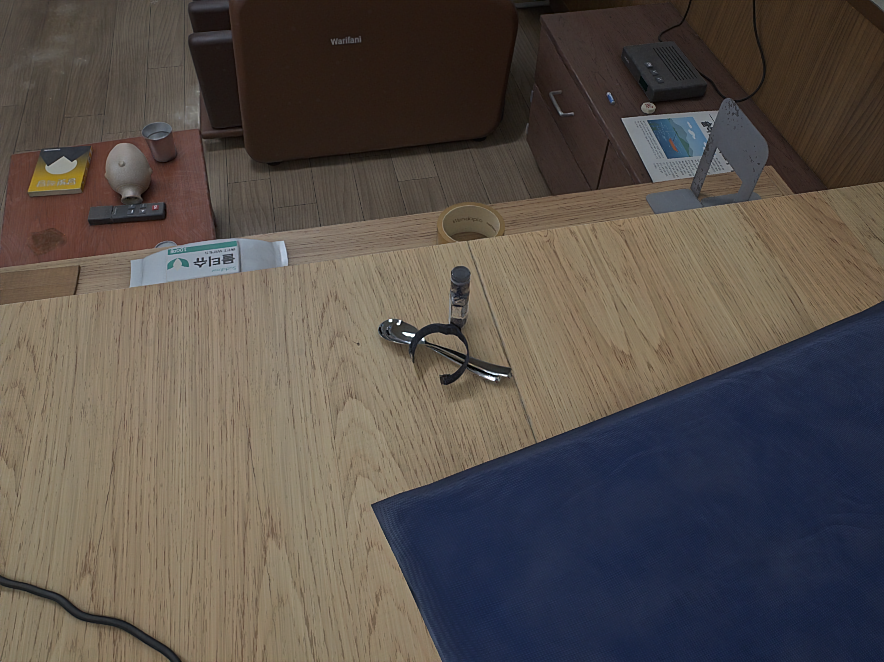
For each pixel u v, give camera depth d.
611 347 0.760
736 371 0.520
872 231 0.882
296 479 0.656
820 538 0.425
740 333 0.776
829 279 0.829
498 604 0.400
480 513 0.435
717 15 2.000
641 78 1.904
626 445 0.461
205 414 0.698
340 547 0.617
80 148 1.977
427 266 0.830
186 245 0.936
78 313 0.775
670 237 0.868
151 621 0.576
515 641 0.387
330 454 0.673
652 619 0.389
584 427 0.492
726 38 1.975
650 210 1.064
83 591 0.590
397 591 0.595
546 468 0.451
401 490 0.652
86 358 0.737
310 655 0.562
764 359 0.529
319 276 0.816
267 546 0.616
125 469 0.660
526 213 1.055
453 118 2.439
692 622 0.389
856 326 0.547
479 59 2.290
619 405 0.714
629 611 0.392
